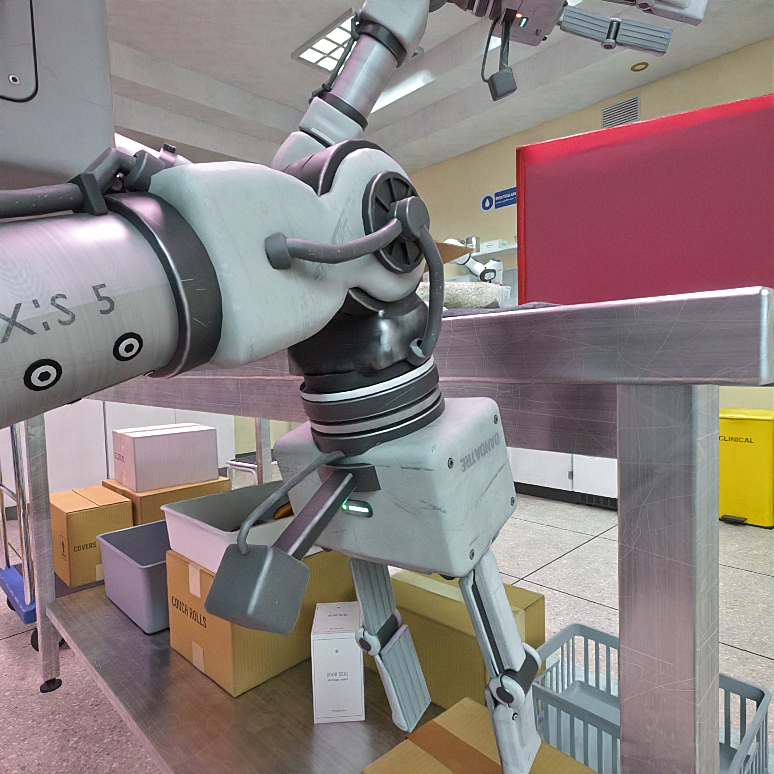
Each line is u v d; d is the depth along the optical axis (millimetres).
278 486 1415
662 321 236
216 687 1050
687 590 269
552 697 795
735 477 2658
